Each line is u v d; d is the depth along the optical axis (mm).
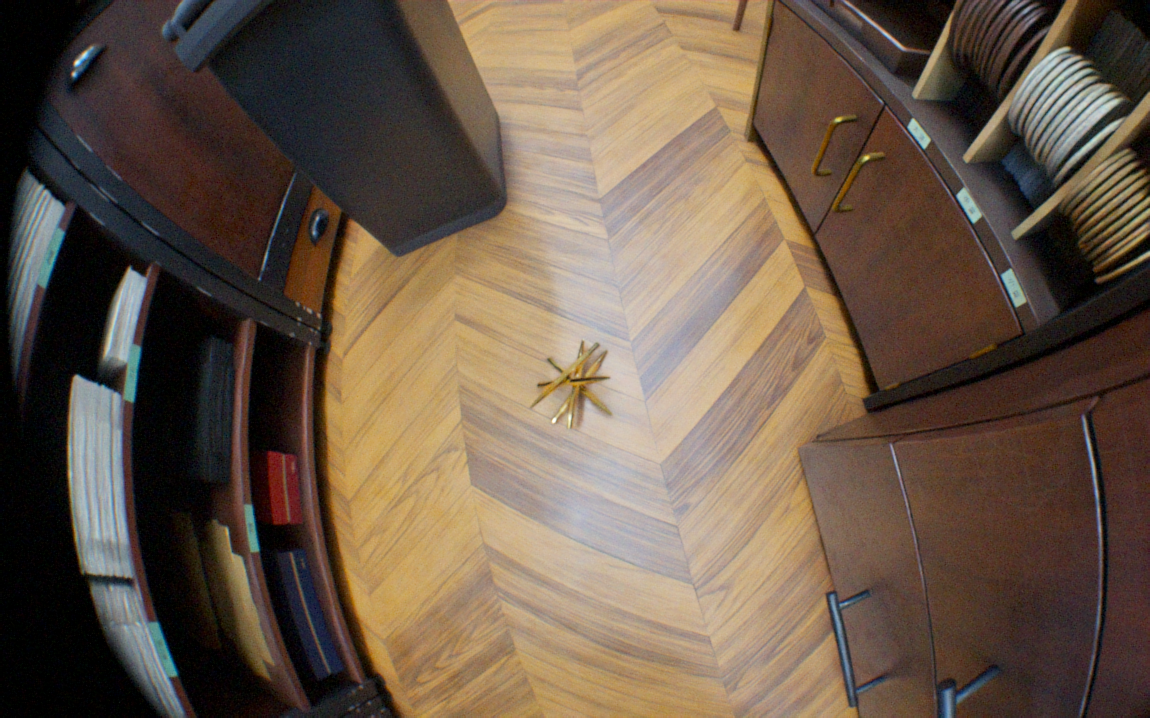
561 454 492
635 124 746
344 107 331
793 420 500
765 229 628
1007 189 242
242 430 292
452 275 615
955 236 271
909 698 145
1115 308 116
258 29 167
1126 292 106
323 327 560
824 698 306
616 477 478
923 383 353
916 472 182
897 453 203
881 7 376
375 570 396
